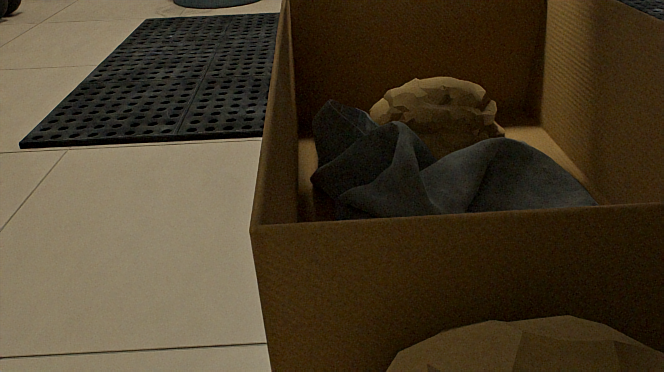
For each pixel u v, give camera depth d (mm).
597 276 179
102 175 880
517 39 519
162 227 747
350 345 193
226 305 610
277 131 251
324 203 420
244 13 1797
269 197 194
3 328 592
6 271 677
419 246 167
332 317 184
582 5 429
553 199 367
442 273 174
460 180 368
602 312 189
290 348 192
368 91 542
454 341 118
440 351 116
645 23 349
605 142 406
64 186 854
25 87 1255
